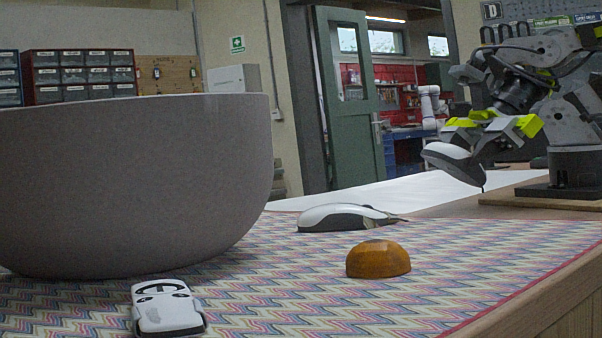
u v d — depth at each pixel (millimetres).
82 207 547
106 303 536
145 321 419
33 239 560
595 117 869
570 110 882
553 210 832
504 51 916
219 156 602
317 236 799
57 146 537
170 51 2990
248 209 652
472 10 3445
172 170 570
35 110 532
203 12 4810
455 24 3527
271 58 4424
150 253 592
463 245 664
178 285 506
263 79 4516
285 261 664
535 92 917
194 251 625
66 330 458
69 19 2613
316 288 542
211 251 649
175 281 527
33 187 541
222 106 604
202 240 619
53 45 2562
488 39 3393
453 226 784
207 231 615
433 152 872
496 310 433
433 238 719
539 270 526
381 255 561
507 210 872
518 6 3247
